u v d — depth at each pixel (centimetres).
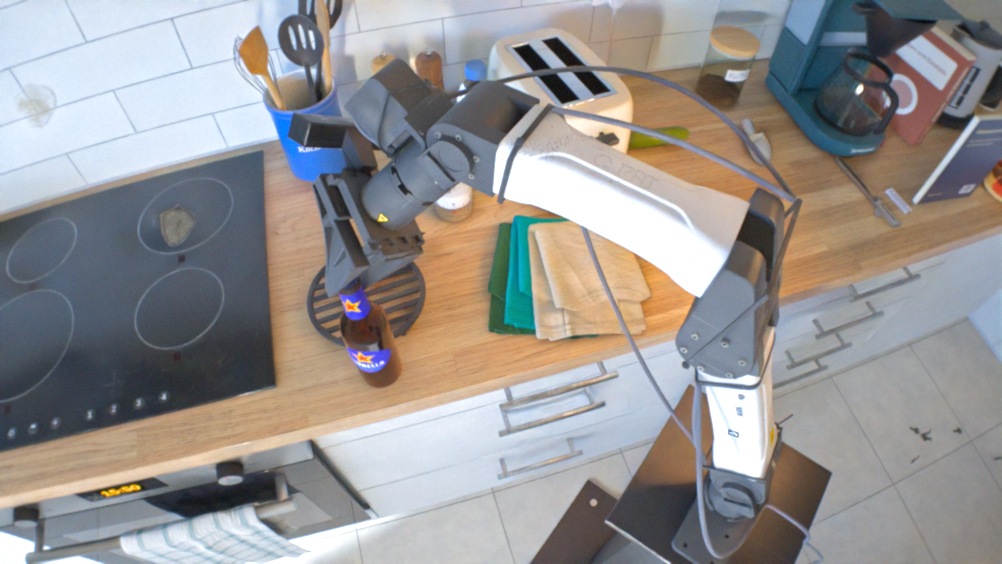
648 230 38.5
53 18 70.8
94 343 76.5
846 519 146.6
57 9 70.0
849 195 96.8
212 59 86.8
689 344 41.8
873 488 151.5
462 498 152.1
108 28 75.8
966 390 169.6
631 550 93.7
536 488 154.0
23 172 89.0
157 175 98.4
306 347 77.6
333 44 92.2
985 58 97.5
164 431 69.6
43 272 84.2
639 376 103.8
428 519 148.6
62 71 77.9
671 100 111.7
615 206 38.6
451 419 93.0
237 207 92.5
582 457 141.6
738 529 64.8
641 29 108.3
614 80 83.7
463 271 85.6
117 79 83.1
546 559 141.5
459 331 79.4
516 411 99.0
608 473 156.4
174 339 77.2
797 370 141.2
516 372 75.7
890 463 155.9
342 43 92.6
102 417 69.7
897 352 179.0
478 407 92.4
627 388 107.3
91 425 68.9
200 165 98.9
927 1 81.0
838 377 173.7
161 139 95.4
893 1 79.3
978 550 138.1
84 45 76.2
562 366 78.4
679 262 38.4
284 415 71.6
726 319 37.4
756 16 112.8
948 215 94.7
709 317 38.3
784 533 65.1
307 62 77.7
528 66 85.4
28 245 87.8
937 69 94.4
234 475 74.9
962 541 140.1
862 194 97.1
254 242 88.0
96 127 88.4
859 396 169.5
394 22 92.4
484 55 103.4
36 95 79.1
